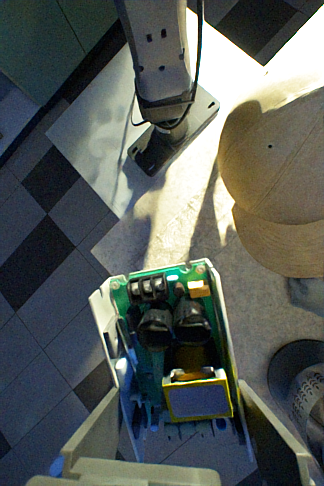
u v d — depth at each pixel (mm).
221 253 287
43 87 1051
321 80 160
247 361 274
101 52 1181
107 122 385
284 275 253
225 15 1054
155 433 1013
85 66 1192
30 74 967
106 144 383
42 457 1122
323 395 183
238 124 215
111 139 381
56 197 1188
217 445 956
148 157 355
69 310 1135
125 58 385
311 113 167
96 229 1129
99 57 1181
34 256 1195
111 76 388
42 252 1187
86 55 1150
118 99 383
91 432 78
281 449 73
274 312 271
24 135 1230
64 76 1087
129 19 132
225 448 948
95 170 384
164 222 307
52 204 1190
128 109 378
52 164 1204
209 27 357
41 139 1228
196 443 974
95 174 384
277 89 179
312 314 262
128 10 126
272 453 81
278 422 82
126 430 1041
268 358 269
